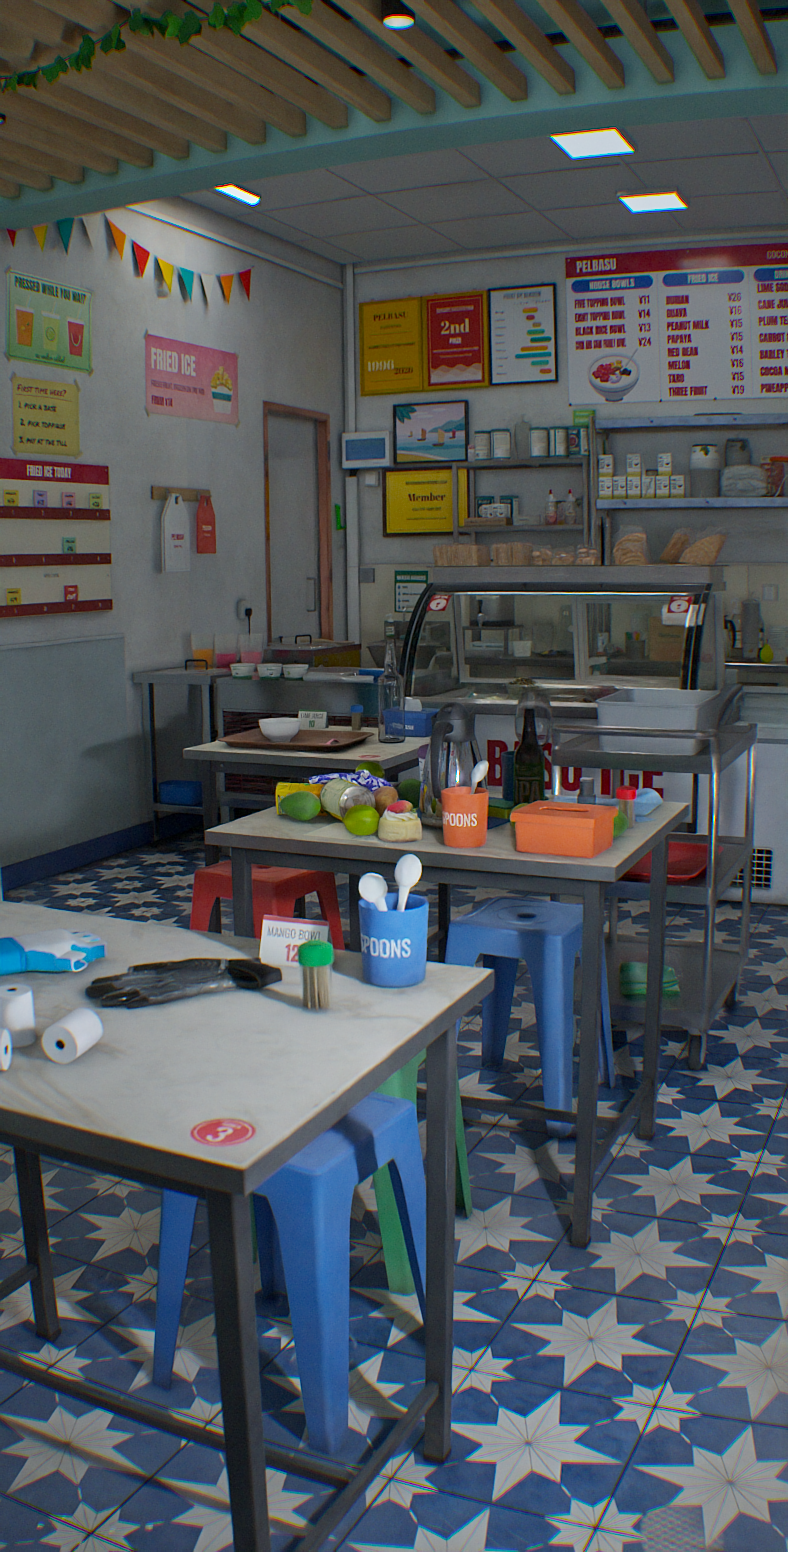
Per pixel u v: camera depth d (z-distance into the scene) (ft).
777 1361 5.941
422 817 8.010
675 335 21.334
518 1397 5.830
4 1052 4.071
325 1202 5.430
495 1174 8.361
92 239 17.011
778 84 10.557
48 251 16.308
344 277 23.989
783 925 14.012
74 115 11.758
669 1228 7.482
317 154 13.005
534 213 20.240
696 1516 4.798
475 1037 10.973
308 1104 3.846
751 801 11.241
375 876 4.852
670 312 21.319
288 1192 5.474
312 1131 3.764
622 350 21.784
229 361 20.530
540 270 22.278
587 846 7.046
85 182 14.003
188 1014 4.664
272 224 20.842
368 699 16.890
